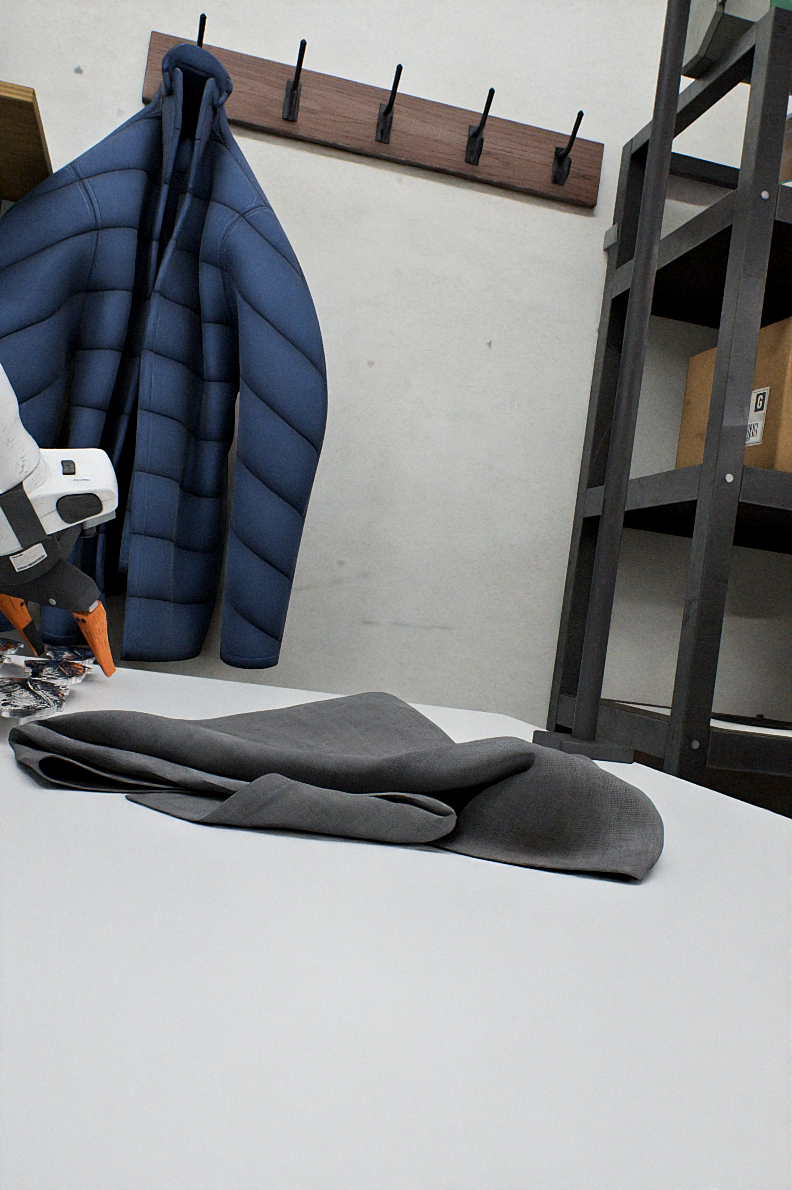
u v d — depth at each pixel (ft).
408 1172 0.520
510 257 5.384
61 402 4.487
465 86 5.333
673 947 0.992
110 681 2.889
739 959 0.982
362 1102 0.588
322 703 1.739
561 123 5.447
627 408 2.664
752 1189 0.550
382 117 5.166
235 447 5.073
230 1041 0.645
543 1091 0.635
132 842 1.112
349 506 5.196
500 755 1.318
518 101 5.396
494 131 5.301
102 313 4.377
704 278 5.157
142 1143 0.513
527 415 5.402
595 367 5.399
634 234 5.358
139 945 0.796
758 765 4.118
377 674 5.225
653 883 1.261
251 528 4.493
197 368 4.731
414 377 5.270
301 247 5.147
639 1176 0.548
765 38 4.173
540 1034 0.727
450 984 0.804
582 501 5.317
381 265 5.235
